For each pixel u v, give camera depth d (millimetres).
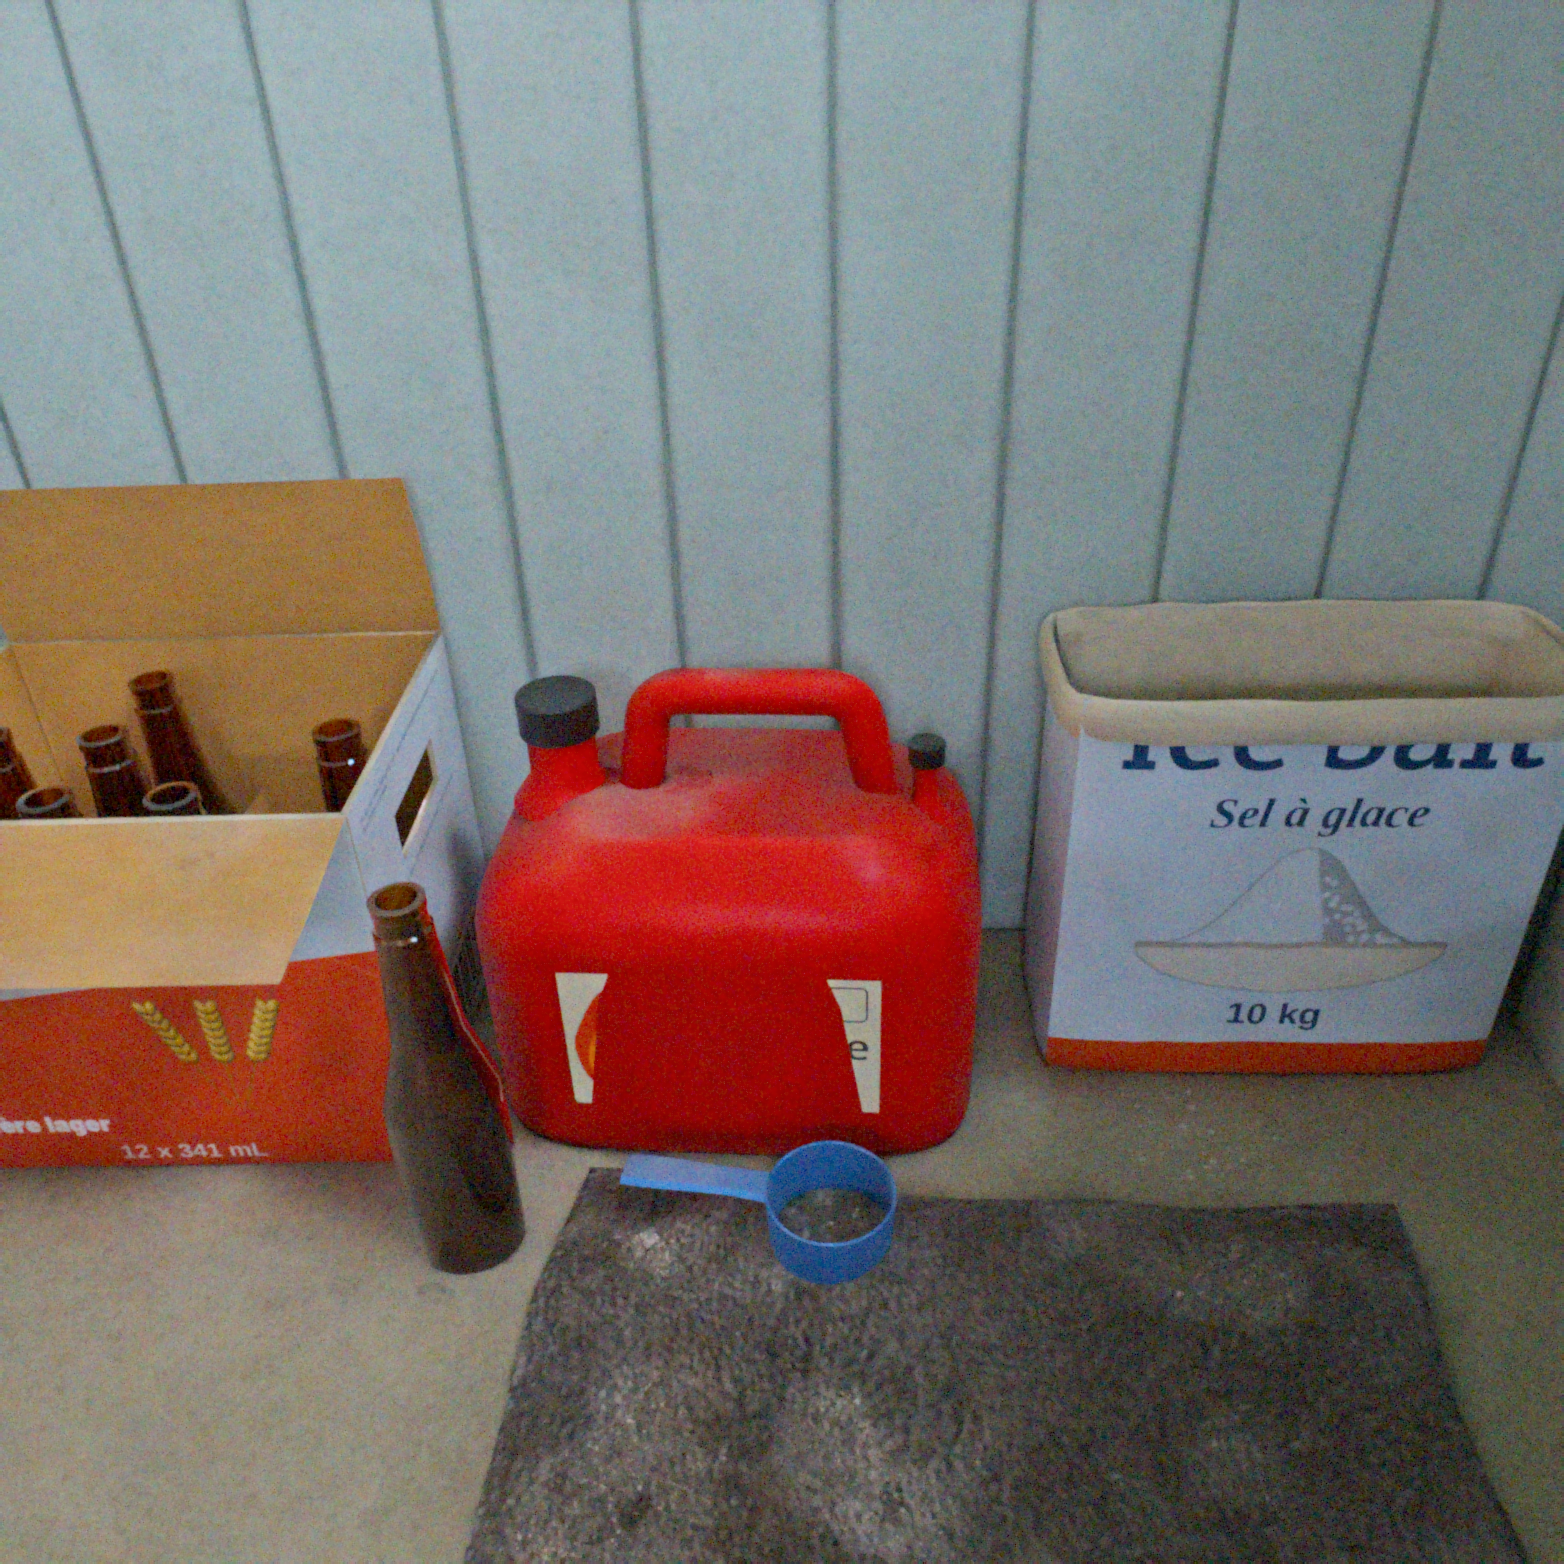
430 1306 667
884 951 657
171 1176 746
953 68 630
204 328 710
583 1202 708
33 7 631
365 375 721
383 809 676
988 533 756
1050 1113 766
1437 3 609
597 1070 713
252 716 824
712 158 655
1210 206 659
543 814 706
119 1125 734
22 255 693
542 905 670
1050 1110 768
